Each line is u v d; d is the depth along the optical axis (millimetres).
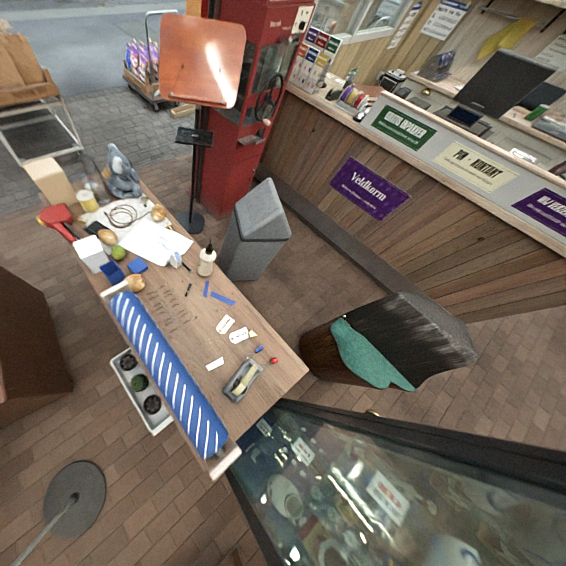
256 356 708
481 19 1851
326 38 1438
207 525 1165
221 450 454
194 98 1128
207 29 1009
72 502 1115
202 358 690
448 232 1413
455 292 1552
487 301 1438
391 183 1515
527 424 1551
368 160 1557
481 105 1198
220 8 1096
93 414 1350
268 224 1188
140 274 756
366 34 1878
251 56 1296
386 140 1402
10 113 1805
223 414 624
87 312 1648
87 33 4159
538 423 1561
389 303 1098
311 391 1525
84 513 1132
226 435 451
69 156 2457
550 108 1816
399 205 1545
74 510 1132
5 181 2193
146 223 927
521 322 1954
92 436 1298
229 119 1428
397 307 1078
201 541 1135
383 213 1650
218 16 1122
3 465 1206
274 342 736
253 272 1745
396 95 1370
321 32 1442
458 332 981
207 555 1113
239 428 611
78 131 2689
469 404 1580
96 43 3978
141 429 1336
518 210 1133
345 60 1972
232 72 1086
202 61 1068
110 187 936
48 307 1605
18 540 1080
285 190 2249
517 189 1101
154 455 1283
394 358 1168
